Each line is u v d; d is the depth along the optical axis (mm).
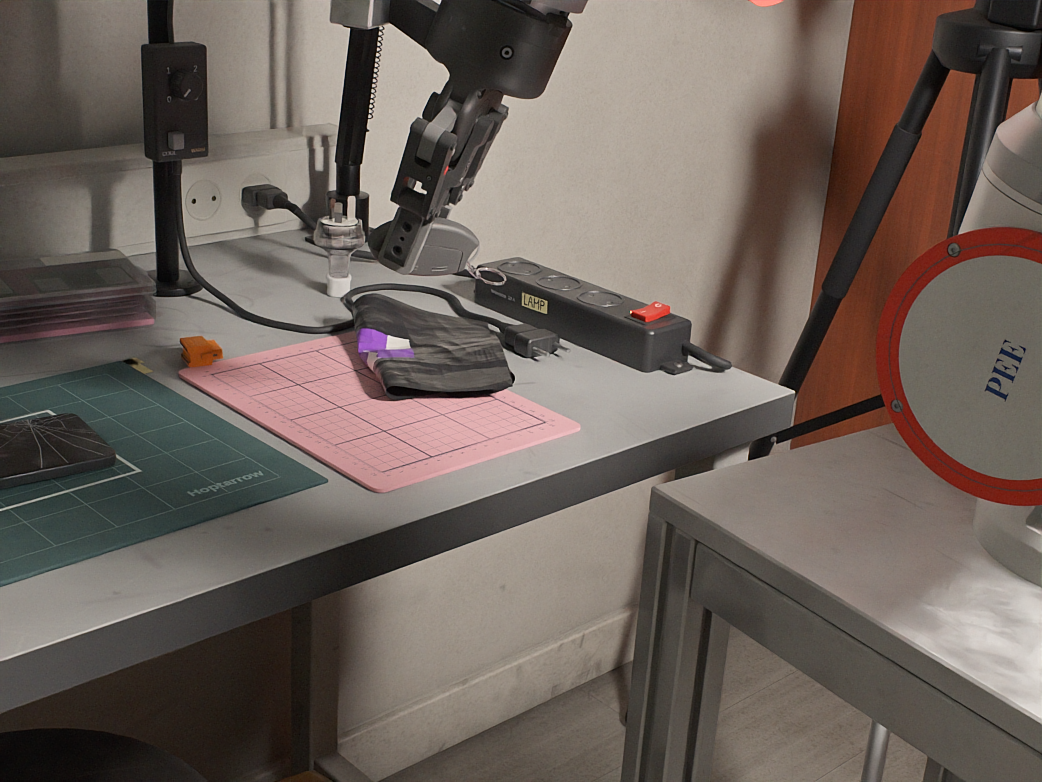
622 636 2089
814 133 2043
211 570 773
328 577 810
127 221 1272
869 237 1517
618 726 1971
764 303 2091
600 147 1754
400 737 1826
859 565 745
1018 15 1294
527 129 1662
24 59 1235
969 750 661
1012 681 650
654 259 1891
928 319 604
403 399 1006
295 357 1070
